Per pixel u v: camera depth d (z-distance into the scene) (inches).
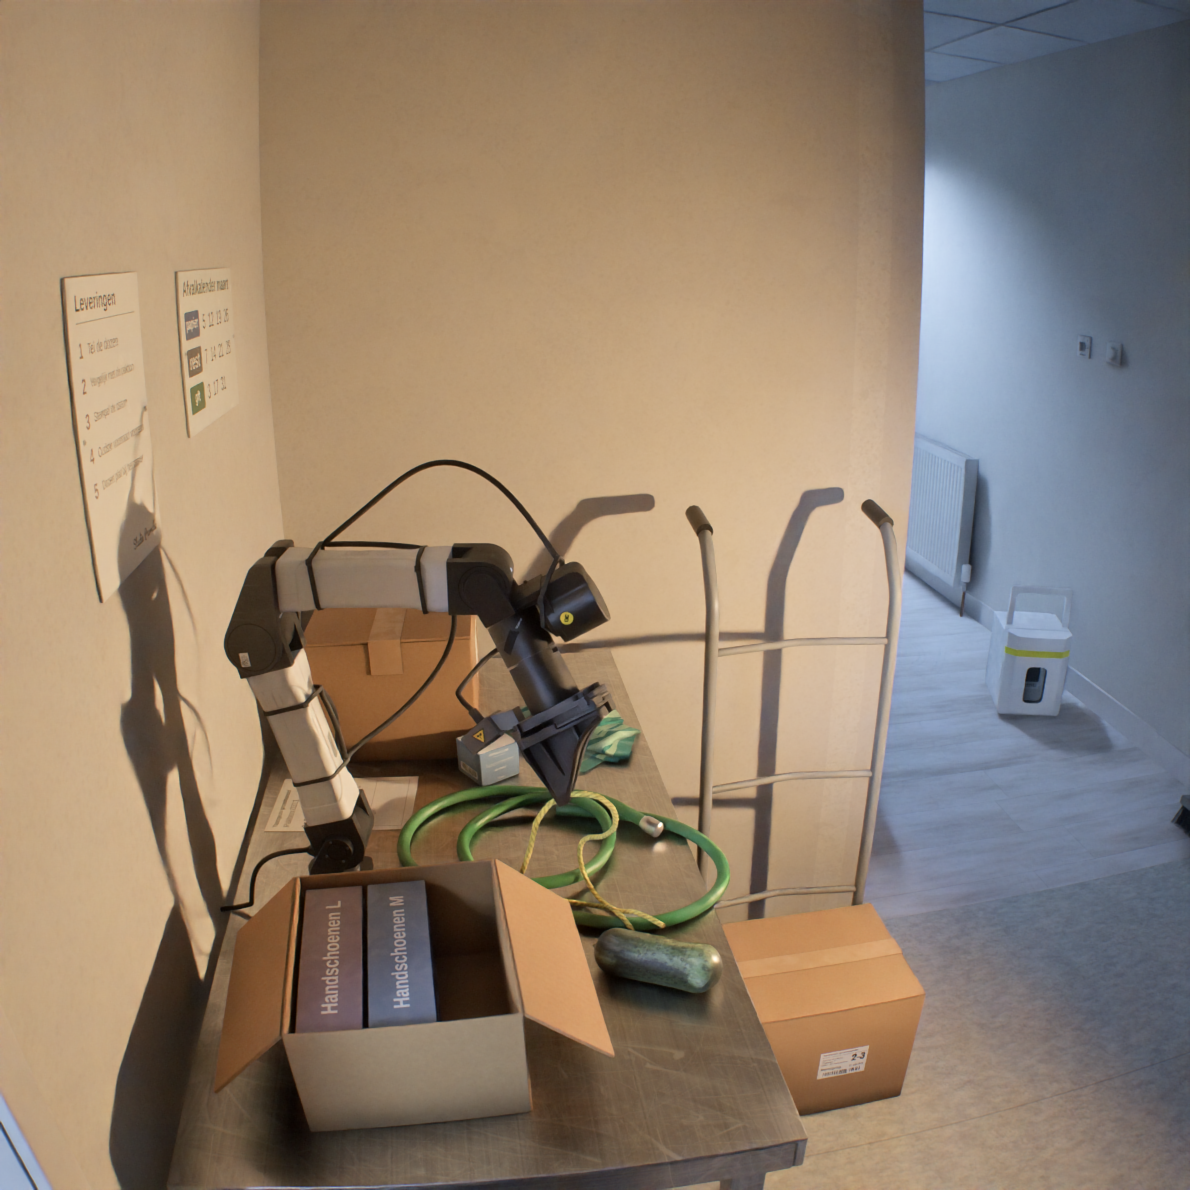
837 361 72.51
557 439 71.38
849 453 75.27
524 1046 32.74
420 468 40.84
